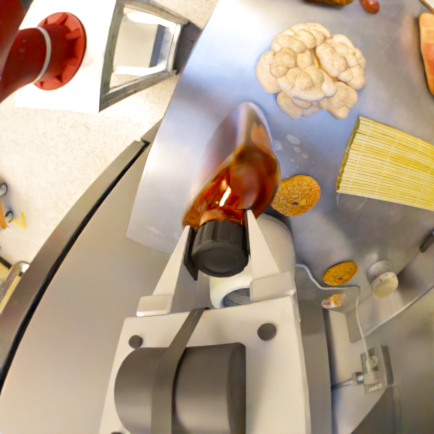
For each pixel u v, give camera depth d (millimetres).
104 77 434
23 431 141
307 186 324
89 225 490
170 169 344
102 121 1210
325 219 366
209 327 79
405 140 252
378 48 193
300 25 180
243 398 52
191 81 264
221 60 244
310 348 497
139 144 816
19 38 219
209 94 273
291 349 62
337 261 422
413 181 288
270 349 65
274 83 226
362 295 488
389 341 382
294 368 57
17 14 105
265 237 321
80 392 250
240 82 259
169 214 396
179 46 937
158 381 50
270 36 217
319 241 396
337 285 468
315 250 410
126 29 694
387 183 300
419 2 118
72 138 1286
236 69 249
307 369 447
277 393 52
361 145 275
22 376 213
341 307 523
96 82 424
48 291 344
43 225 1830
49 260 387
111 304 393
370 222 358
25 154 1378
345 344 508
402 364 312
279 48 196
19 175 1507
